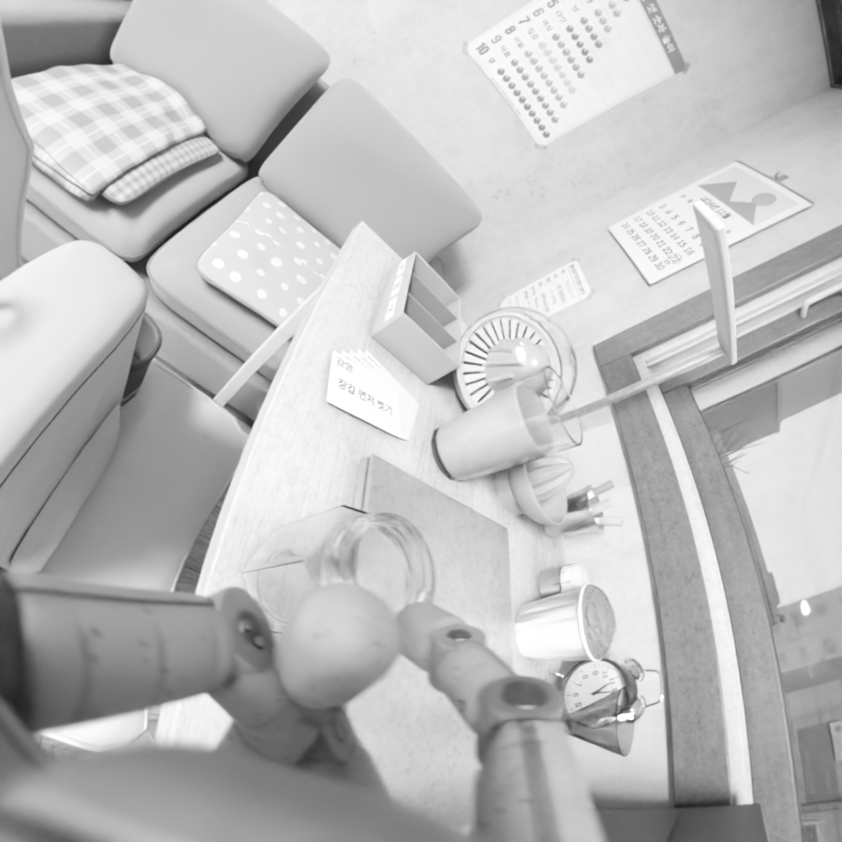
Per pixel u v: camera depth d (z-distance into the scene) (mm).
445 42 784
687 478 553
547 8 662
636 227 935
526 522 541
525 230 1282
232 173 851
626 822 251
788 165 620
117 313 195
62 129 388
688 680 375
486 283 1379
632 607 509
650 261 835
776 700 311
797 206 556
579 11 651
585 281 993
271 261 775
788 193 585
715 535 512
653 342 718
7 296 135
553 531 570
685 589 452
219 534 215
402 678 244
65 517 232
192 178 713
